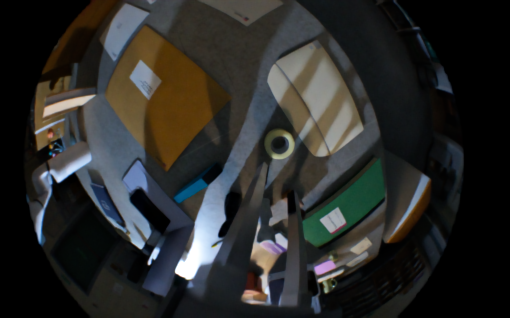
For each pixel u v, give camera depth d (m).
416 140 0.839
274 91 0.220
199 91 0.223
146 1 0.104
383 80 0.695
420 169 1.001
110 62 0.179
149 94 0.223
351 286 1.155
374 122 0.218
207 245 0.410
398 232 0.442
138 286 1.405
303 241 0.087
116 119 0.248
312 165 0.271
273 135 0.233
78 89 0.132
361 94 0.199
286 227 0.350
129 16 0.118
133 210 0.380
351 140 0.242
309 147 0.256
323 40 0.165
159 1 0.117
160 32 0.167
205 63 0.204
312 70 0.191
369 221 0.352
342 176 0.278
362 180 0.252
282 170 0.279
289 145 0.238
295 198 0.129
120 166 0.305
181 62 0.200
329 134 0.236
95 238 1.379
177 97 0.227
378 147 0.240
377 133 0.227
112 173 0.320
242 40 0.183
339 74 0.188
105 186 0.351
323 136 0.238
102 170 0.322
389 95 0.741
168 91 0.222
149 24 0.151
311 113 0.223
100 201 0.380
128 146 0.277
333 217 0.300
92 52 0.140
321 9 0.516
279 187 0.296
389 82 0.680
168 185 0.314
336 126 0.228
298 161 0.270
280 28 0.167
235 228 0.064
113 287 0.872
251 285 0.420
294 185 0.293
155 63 0.196
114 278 1.073
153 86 0.217
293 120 0.238
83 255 0.789
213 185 0.303
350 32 0.568
